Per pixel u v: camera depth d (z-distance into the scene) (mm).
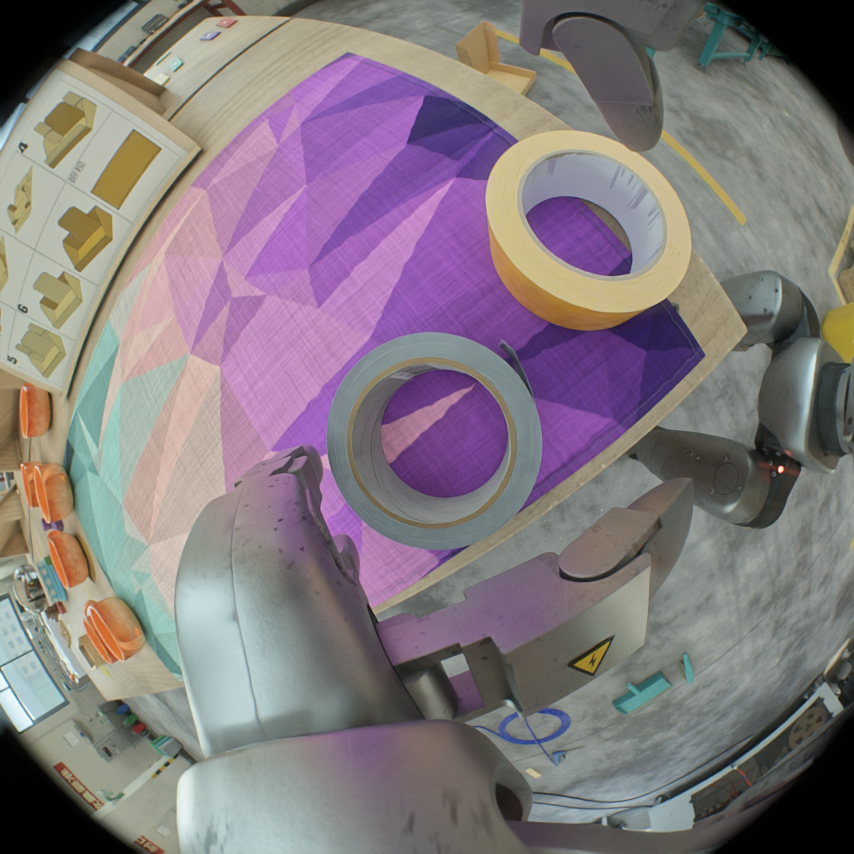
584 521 957
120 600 325
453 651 52
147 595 317
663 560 65
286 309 226
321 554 61
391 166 200
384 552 227
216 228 237
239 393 242
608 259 178
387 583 229
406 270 206
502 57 816
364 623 50
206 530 62
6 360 208
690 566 879
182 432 262
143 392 273
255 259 230
